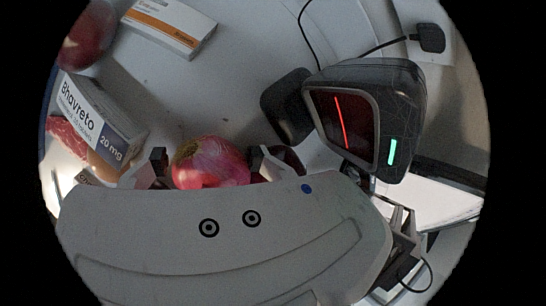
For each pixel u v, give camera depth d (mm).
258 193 61
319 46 170
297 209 58
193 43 84
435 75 63
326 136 142
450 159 98
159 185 99
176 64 98
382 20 77
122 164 63
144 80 86
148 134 102
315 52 170
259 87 149
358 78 59
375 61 65
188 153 86
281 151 131
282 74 157
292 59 157
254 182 126
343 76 70
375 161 79
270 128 172
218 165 89
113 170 64
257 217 50
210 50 110
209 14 91
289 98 147
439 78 59
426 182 82
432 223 100
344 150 124
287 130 162
